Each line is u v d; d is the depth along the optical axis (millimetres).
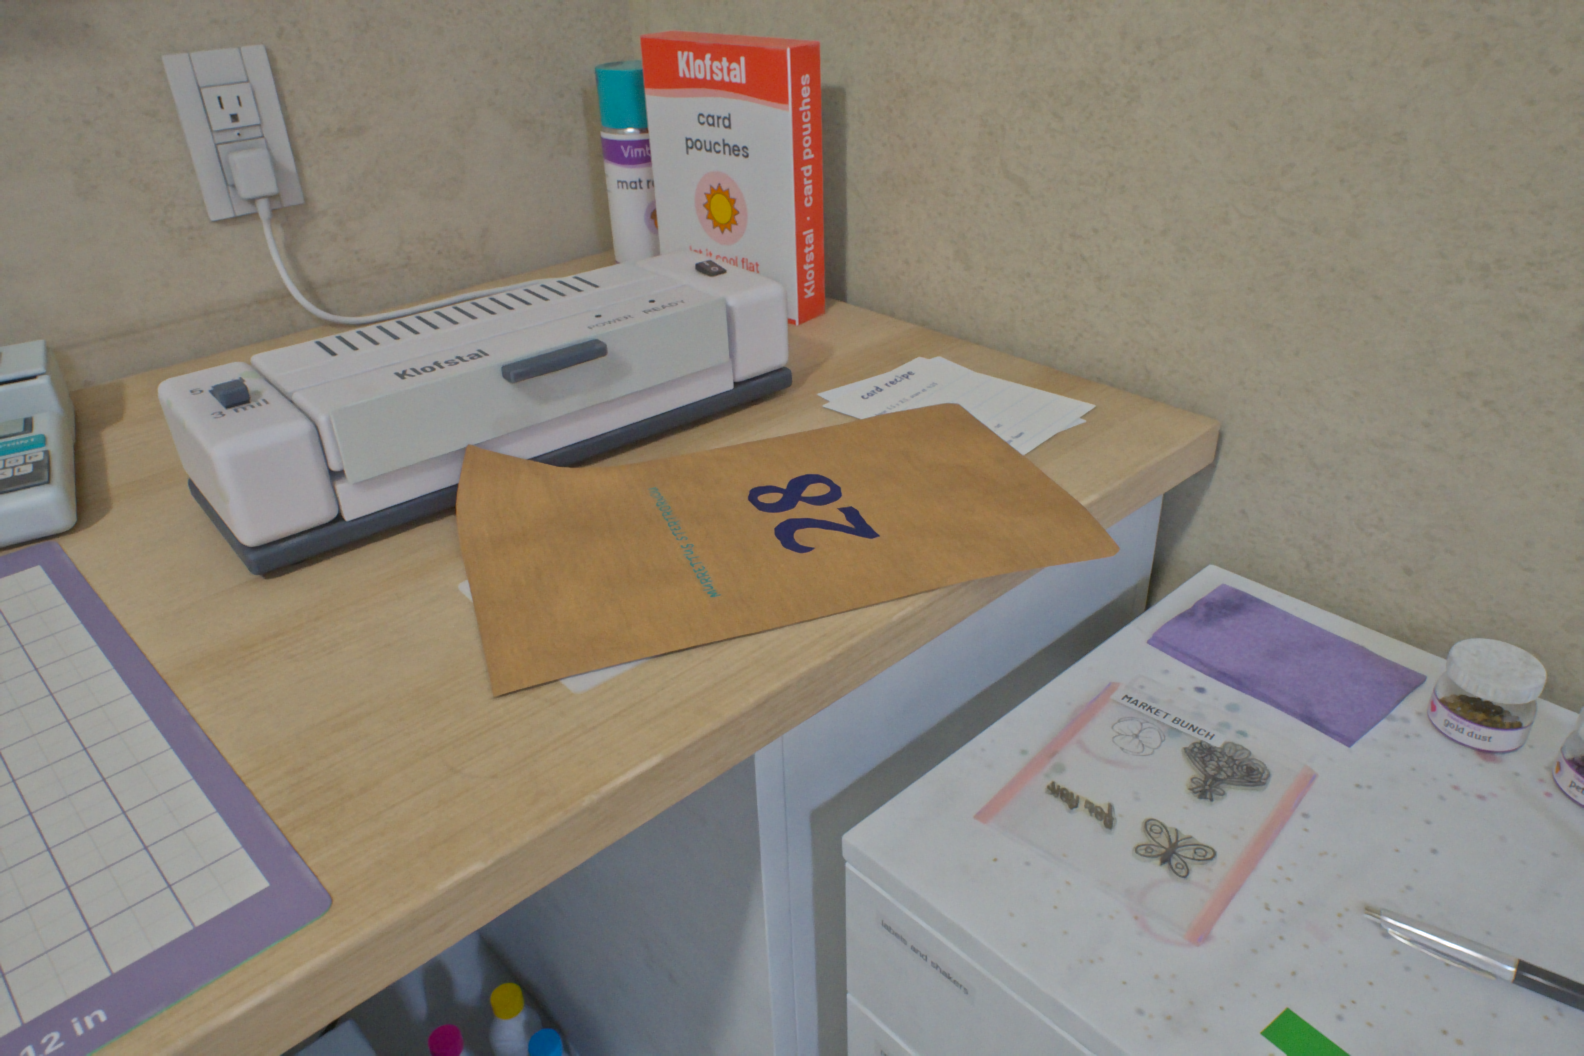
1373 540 654
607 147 921
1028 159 734
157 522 610
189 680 485
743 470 641
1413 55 547
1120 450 652
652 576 543
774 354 712
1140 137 670
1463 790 542
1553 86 509
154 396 767
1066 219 730
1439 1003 441
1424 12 536
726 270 715
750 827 560
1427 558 634
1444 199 560
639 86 890
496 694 467
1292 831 522
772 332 704
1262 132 615
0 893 382
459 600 534
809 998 651
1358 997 445
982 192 772
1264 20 592
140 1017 338
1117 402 711
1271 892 492
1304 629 652
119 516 618
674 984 730
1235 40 607
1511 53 517
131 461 678
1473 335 573
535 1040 877
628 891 730
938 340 815
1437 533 625
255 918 370
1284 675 615
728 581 538
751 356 700
